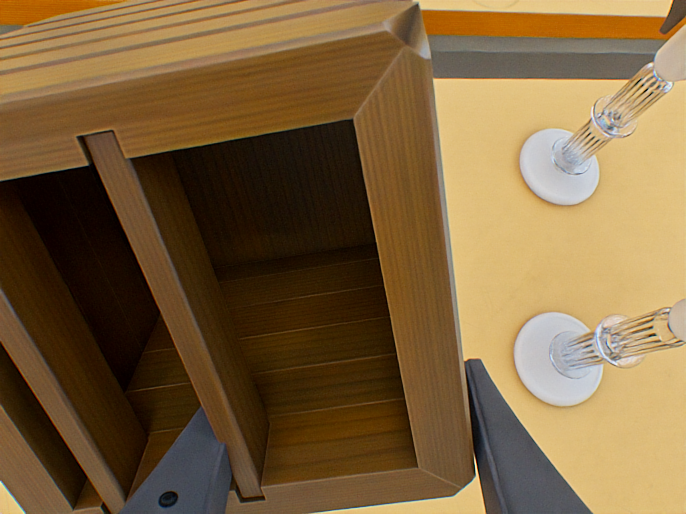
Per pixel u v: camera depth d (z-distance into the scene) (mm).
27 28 167
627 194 573
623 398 509
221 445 132
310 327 187
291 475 140
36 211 147
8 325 114
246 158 206
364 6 99
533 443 131
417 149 95
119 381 174
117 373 174
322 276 211
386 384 160
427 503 457
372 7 97
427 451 133
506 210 546
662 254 559
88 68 96
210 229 221
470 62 746
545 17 632
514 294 522
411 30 88
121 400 148
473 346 502
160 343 194
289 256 227
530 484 121
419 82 89
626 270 547
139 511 116
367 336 178
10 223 117
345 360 171
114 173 98
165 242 106
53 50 125
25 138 93
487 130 570
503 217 544
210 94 90
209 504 118
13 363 130
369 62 87
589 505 477
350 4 105
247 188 212
